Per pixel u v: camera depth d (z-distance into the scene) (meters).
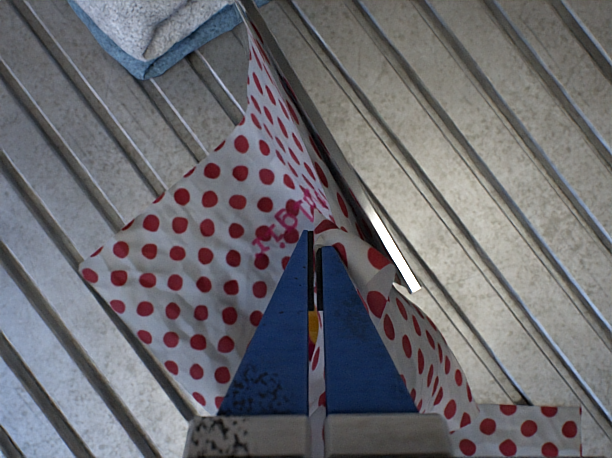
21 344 0.348
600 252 0.348
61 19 0.352
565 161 0.349
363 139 0.350
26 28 0.352
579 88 0.350
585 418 0.346
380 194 0.349
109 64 0.351
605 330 0.356
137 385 0.347
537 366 0.347
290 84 0.217
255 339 0.141
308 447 0.111
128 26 0.289
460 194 0.349
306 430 0.114
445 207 0.355
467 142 0.350
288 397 0.124
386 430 0.113
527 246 0.348
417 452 0.109
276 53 0.217
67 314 0.348
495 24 0.352
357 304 0.152
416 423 0.114
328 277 0.164
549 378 0.346
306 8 0.352
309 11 0.352
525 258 0.348
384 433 0.112
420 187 0.361
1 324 0.348
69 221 0.349
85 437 0.347
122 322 0.358
